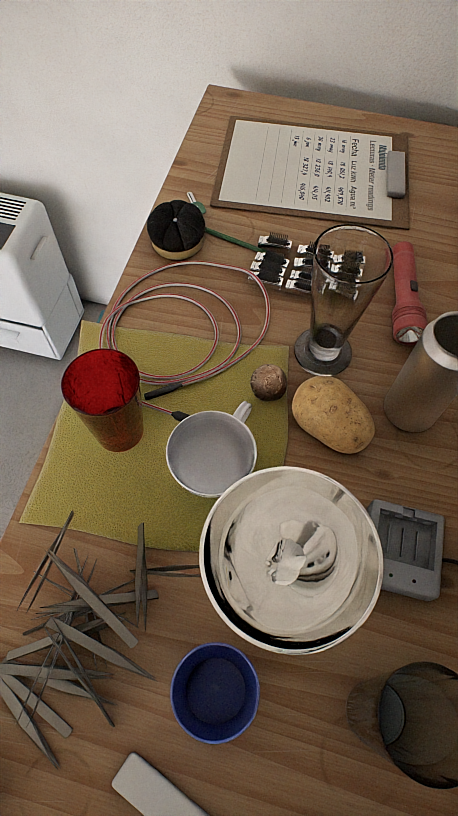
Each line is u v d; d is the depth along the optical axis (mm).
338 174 871
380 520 597
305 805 486
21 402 1659
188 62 1044
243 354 701
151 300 750
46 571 537
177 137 1196
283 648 430
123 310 737
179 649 544
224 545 518
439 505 619
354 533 504
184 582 574
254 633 463
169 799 476
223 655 515
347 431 597
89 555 586
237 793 489
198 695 521
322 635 463
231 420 619
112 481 623
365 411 610
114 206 1429
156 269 770
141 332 721
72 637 500
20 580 572
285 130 920
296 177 866
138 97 1135
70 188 1412
